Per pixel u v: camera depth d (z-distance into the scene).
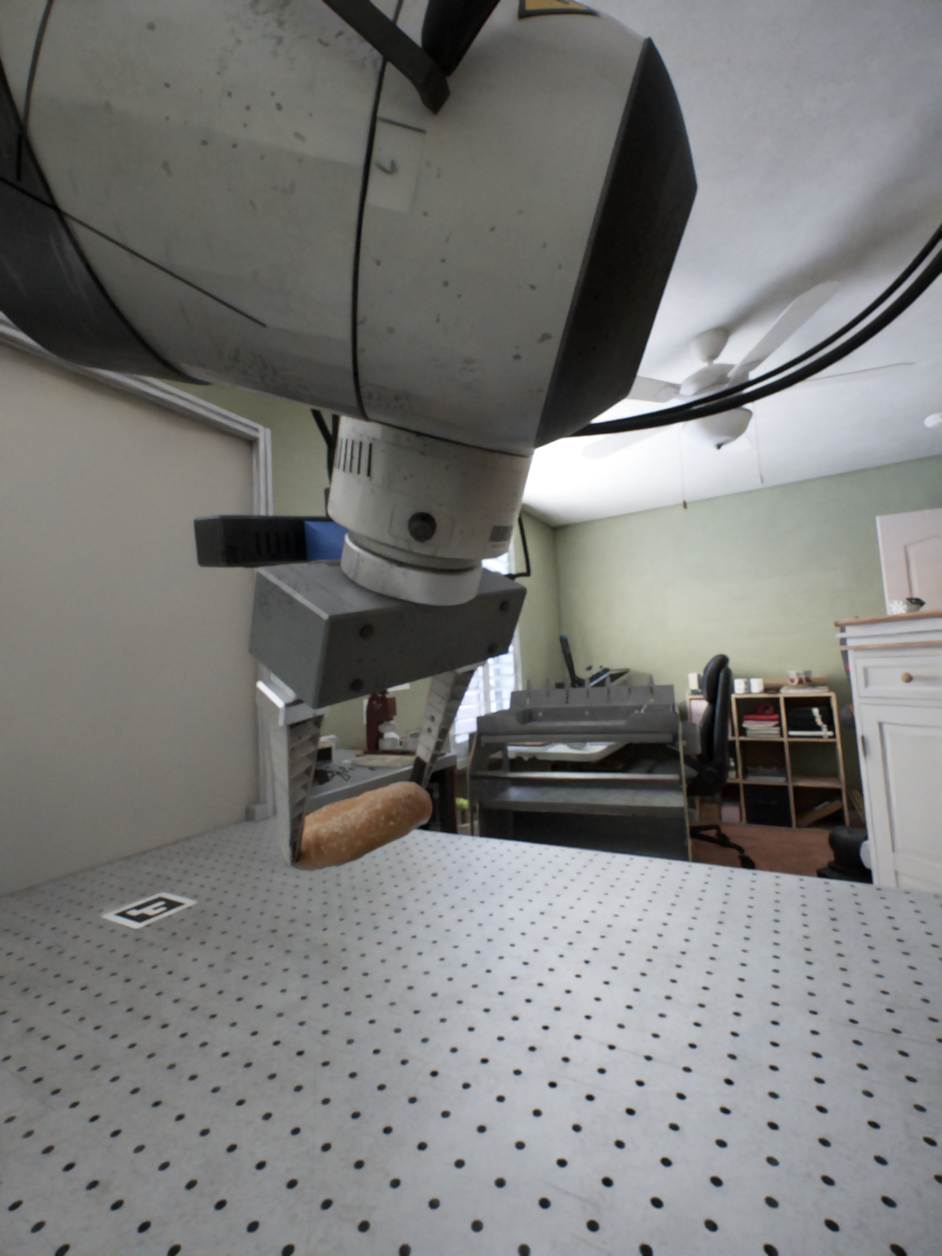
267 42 0.097
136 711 0.915
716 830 3.445
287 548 0.297
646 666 4.512
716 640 4.254
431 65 0.092
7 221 0.111
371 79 0.099
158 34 0.097
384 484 0.217
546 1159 0.302
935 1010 0.407
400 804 0.306
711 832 3.726
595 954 0.511
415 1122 0.331
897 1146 0.298
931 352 2.350
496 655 0.314
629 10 1.057
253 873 0.777
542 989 0.461
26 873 0.766
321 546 0.298
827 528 3.918
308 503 2.365
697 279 1.819
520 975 0.483
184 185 0.105
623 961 0.497
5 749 0.758
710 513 4.314
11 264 0.117
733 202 1.518
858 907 0.576
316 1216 0.277
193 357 0.137
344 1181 0.295
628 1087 0.350
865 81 1.213
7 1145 0.330
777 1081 0.348
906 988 0.436
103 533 0.894
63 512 0.846
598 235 0.105
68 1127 0.342
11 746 0.764
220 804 1.033
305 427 2.389
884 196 1.525
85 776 0.841
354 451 0.221
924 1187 0.275
